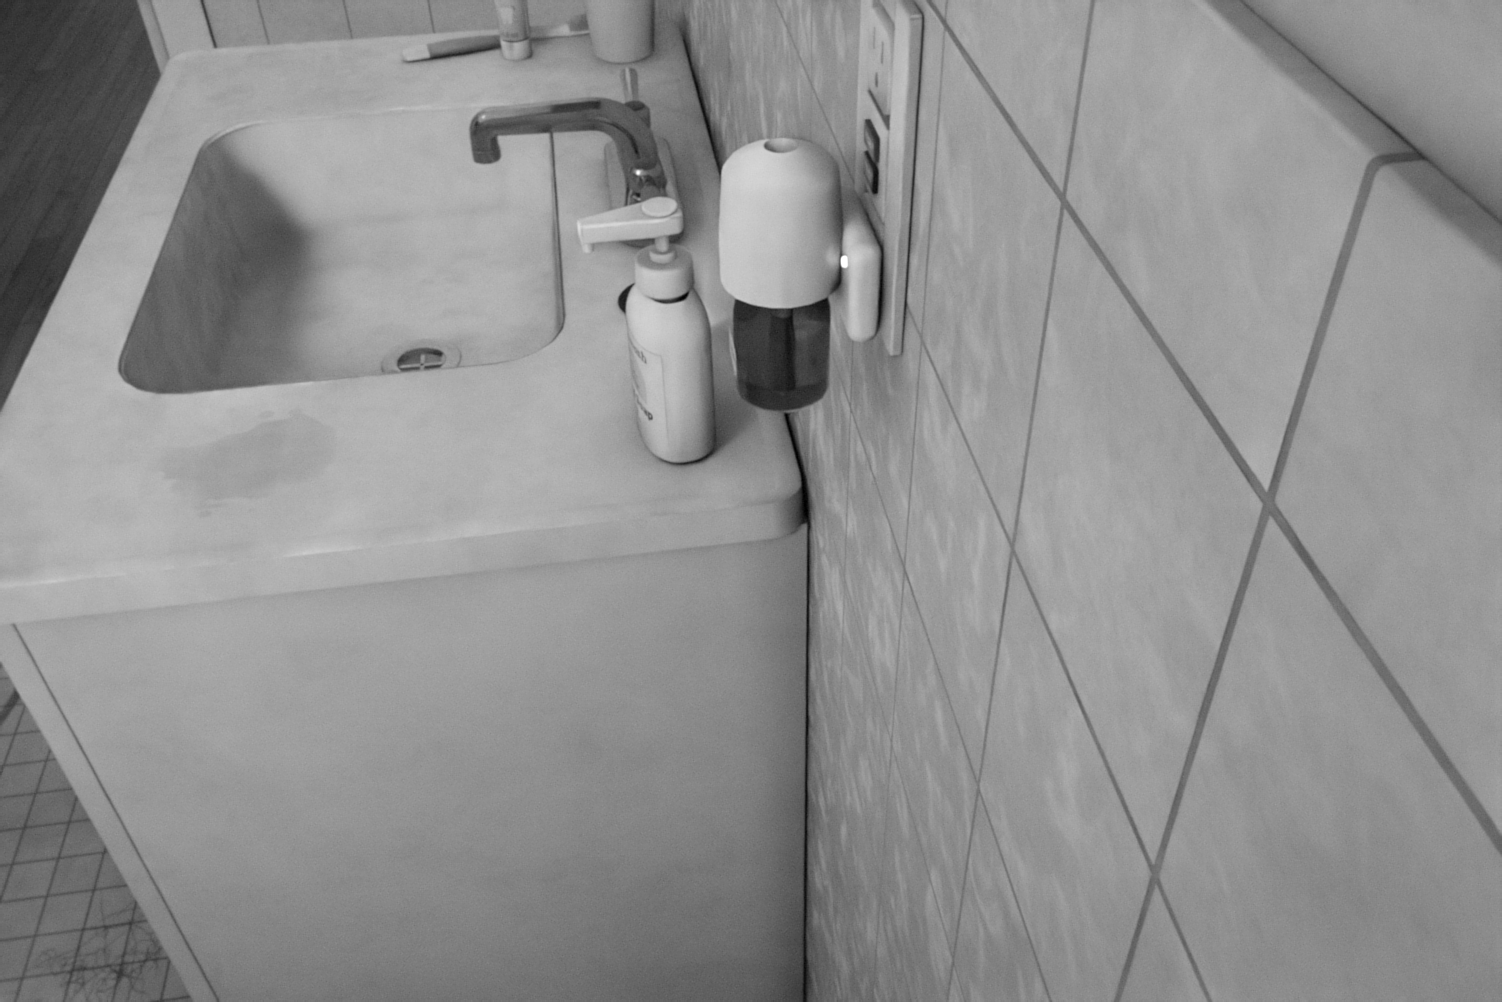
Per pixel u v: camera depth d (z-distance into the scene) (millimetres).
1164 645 274
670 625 824
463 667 821
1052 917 376
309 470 792
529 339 1123
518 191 1233
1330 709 211
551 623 808
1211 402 241
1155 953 299
